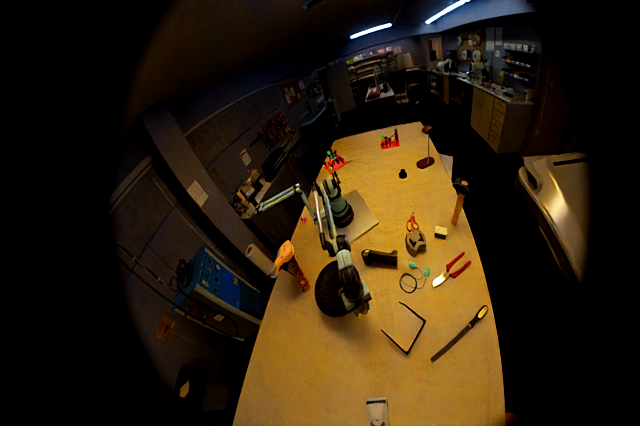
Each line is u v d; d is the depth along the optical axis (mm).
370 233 891
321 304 634
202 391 589
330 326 608
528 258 427
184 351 754
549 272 278
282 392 426
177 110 954
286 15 1029
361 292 421
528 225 439
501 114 1488
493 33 1412
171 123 771
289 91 3230
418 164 1128
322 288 753
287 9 933
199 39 533
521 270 473
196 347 908
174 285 884
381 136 1579
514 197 550
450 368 342
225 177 1732
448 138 2663
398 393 354
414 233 725
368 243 851
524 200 438
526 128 1340
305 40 2114
